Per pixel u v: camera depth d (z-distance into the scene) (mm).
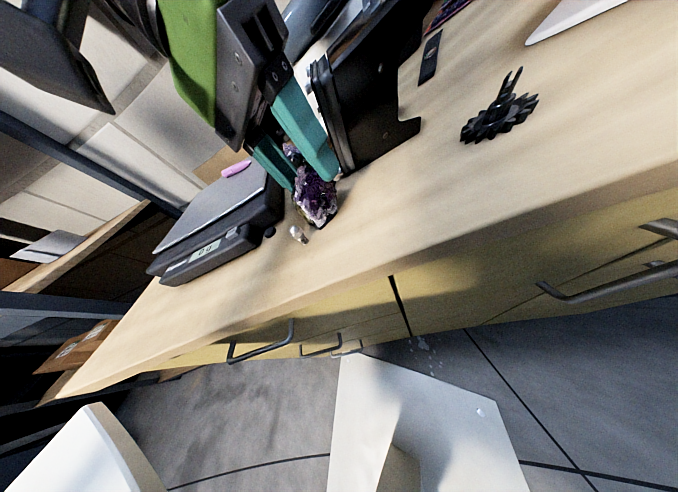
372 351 875
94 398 1696
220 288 250
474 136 161
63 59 102
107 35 444
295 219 255
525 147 137
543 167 124
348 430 771
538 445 590
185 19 111
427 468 640
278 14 122
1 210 705
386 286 223
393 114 194
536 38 187
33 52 99
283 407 958
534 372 647
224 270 275
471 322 591
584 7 174
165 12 113
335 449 766
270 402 1007
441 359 747
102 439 169
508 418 625
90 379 269
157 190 679
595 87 139
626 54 142
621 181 109
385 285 219
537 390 630
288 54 306
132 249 890
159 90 497
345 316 316
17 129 523
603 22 164
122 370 251
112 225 585
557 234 175
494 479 586
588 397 598
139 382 1313
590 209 125
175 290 318
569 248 204
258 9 114
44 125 543
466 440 629
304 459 814
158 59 464
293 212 270
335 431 791
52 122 539
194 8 105
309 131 144
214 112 153
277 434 913
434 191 154
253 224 261
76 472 163
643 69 132
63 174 628
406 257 138
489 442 612
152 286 379
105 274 1005
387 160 215
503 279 263
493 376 673
